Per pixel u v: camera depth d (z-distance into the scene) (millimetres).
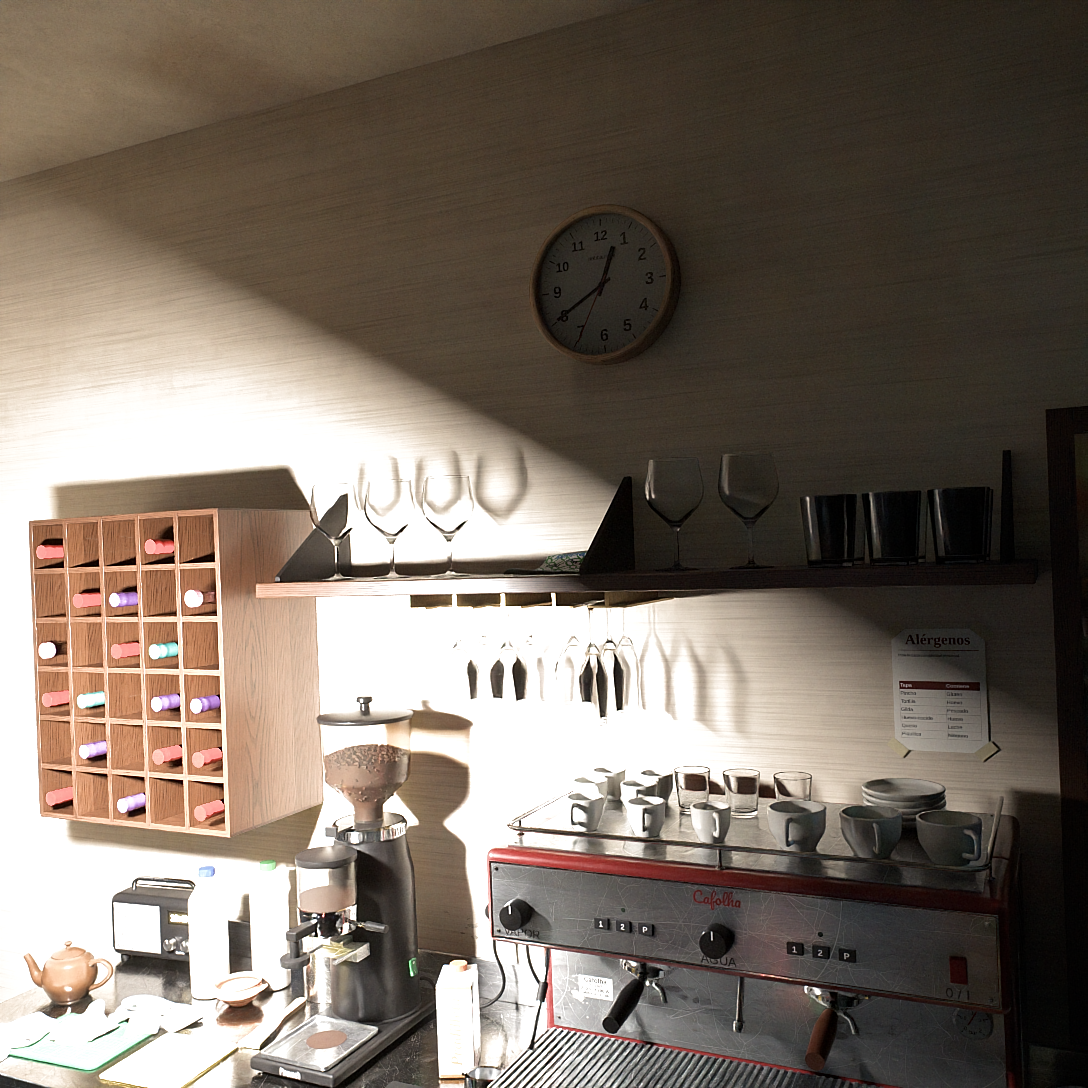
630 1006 1500
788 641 1919
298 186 2387
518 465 2154
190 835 2563
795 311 1903
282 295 2412
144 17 1998
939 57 1790
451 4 1994
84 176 2683
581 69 2078
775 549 1926
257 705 2197
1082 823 1685
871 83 1839
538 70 2119
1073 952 1694
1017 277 1743
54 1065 1971
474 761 2211
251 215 2448
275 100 2382
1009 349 1750
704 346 1978
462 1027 1861
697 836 1637
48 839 2783
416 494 2263
